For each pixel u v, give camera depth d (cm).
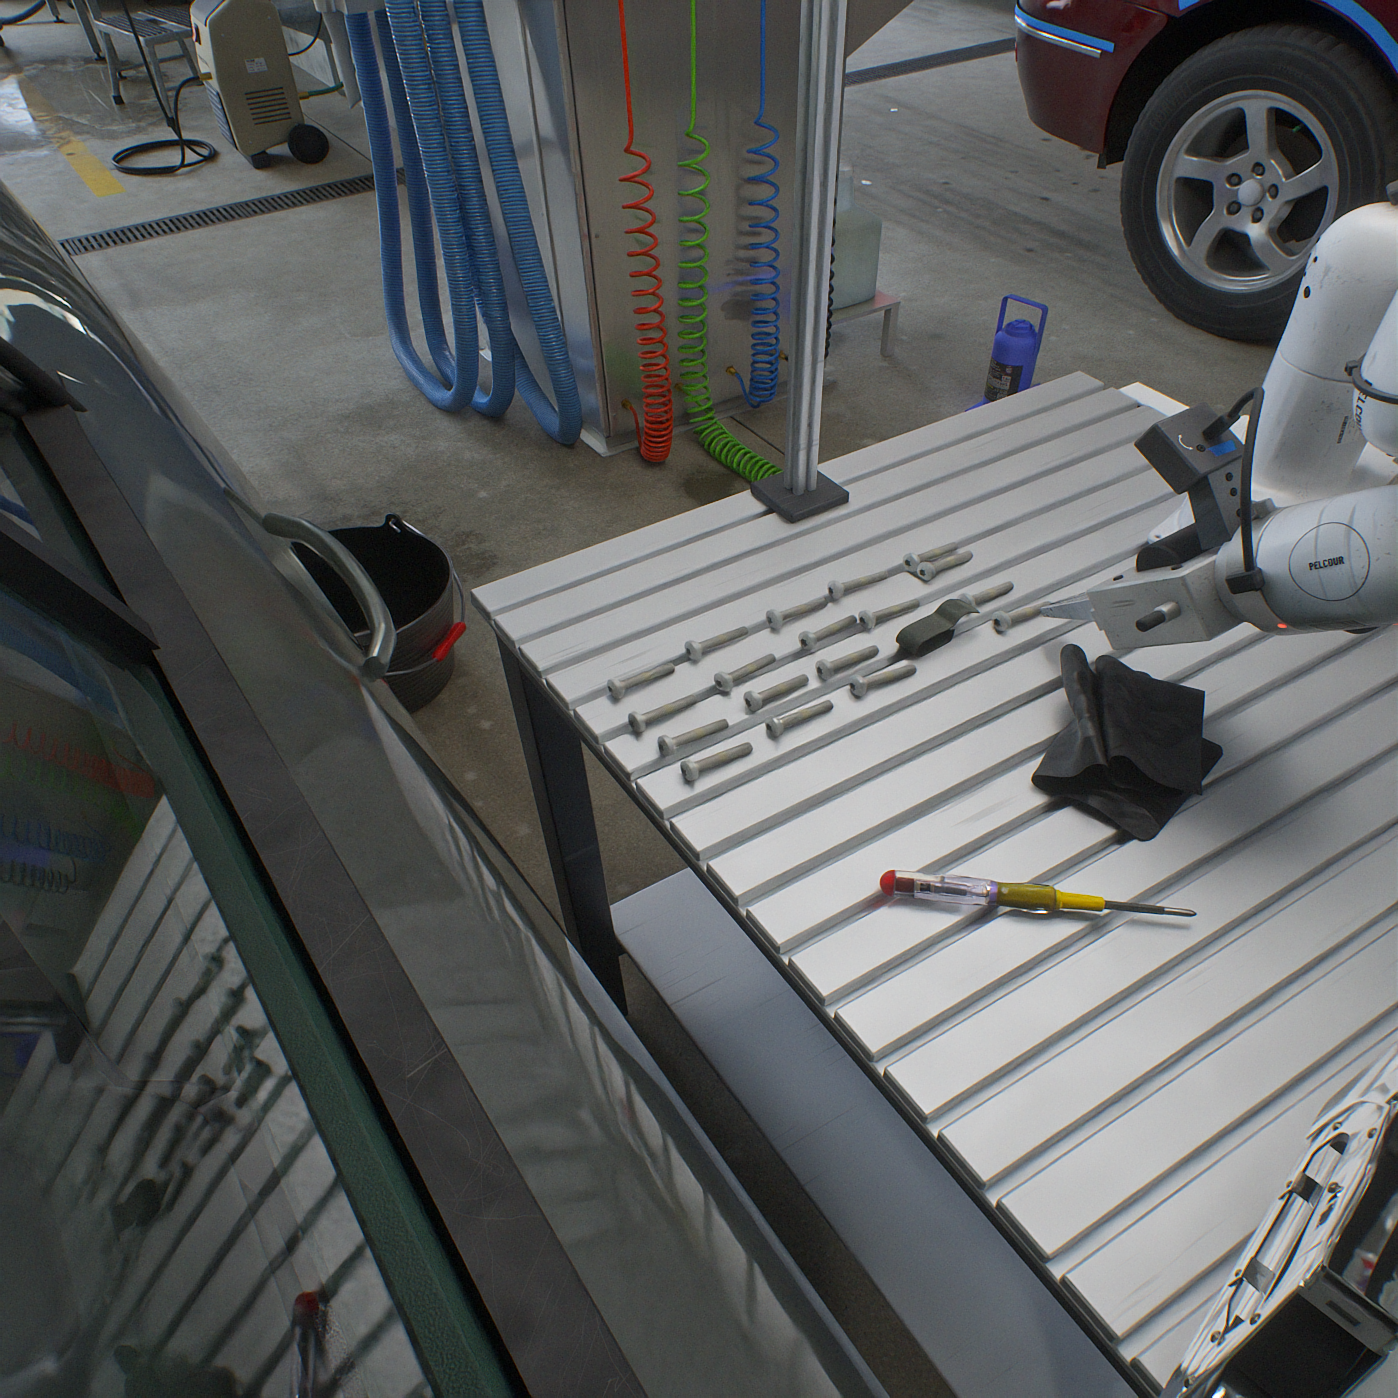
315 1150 38.1
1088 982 61.5
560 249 215.8
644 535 92.5
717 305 232.0
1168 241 272.6
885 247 317.1
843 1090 113.4
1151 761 70.1
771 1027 118.6
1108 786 70.5
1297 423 78.2
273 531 78.6
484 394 252.1
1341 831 68.6
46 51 489.6
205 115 419.0
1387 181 224.9
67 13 538.3
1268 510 61.0
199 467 75.0
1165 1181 54.8
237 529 69.4
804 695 78.6
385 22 223.5
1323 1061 59.1
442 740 181.3
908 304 290.7
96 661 55.3
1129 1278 50.7
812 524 93.1
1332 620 57.4
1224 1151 55.8
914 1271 100.9
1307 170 238.2
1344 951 63.9
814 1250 123.6
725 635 81.9
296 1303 81.2
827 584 87.2
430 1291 32.9
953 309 288.0
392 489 234.3
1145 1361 48.3
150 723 49.0
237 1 339.6
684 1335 34.6
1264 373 260.5
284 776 47.2
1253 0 259.0
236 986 42.6
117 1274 73.9
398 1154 36.2
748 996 121.3
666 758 74.8
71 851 81.7
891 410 252.5
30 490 60.5
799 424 88.7
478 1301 33.2
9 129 412.8
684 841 69.7
